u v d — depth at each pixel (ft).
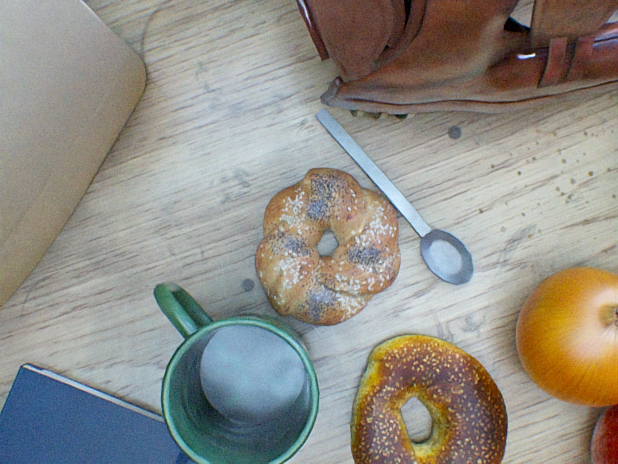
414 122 1.599
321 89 1.601
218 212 1.593
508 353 1.582
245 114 1.600
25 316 1.586
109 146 1.568
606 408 1.497
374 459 1.487
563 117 1.599
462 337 1.583
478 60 1.243
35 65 1.090
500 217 1.592
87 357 1.583
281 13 1.607
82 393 1.534
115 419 1.532
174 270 1.589
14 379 1.581
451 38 1.177
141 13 1.607
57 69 1.150
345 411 1.578
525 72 1.350
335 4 1.189
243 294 1.587
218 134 1.598
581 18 1.221
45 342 1.584
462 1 1.110
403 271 1.588
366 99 1.410
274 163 1.596
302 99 1.601
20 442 1.531
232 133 1.598
